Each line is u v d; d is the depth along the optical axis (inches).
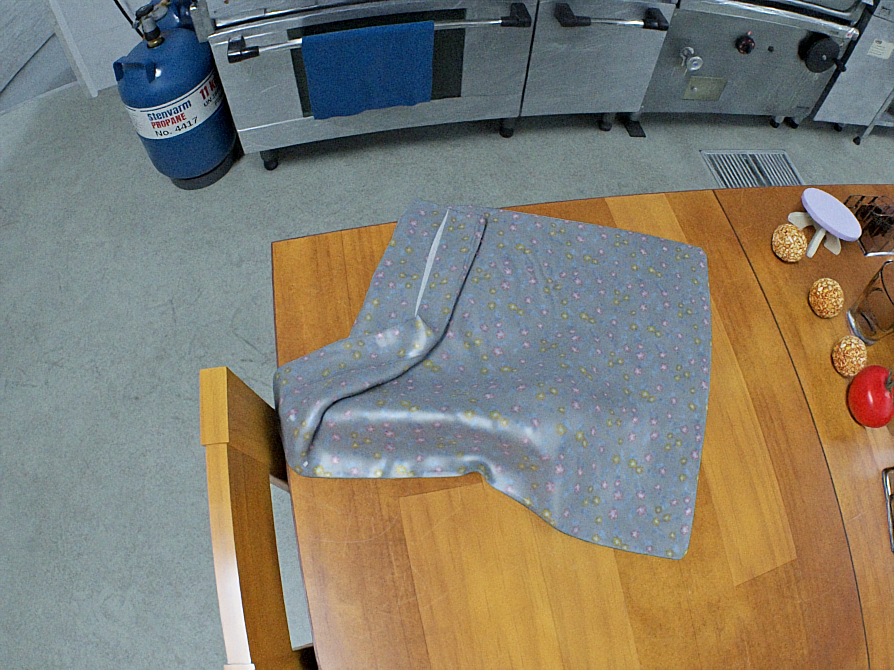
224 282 57.70
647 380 21.17
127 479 47.59
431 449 19.50
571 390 19.01
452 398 19.16
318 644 16.58
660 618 17.14
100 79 70.74
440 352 21.49
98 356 53.23
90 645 39.54
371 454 19.35
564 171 66.00
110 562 43.69
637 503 18.99
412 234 23.66
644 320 22.36
